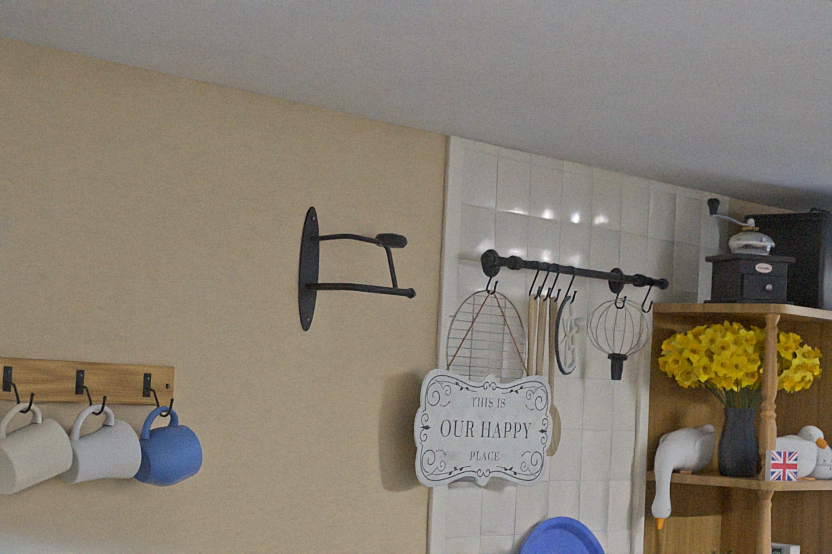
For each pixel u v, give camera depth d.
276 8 2.167
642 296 3.613
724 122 2.866
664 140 3.093
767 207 4.010
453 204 3.155
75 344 2.533
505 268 3.272
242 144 2.782
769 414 3.466
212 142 2.734
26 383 2.446
